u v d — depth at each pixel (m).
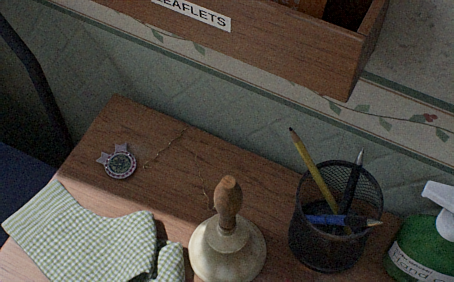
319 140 0.674
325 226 0.676
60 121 0.790
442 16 0.460
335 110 0.615
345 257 0.618
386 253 0.636
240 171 0.714
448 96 0.525
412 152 0.610
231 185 0.527
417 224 0.581
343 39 0.427
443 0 0.448
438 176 0.623
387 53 0.518
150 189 0.703
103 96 0.843
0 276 0.655
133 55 0.718
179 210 0.690
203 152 0.726
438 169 0.614
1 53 0.889
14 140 1.180
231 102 0.698
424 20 0.471
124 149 0.723
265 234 0.675
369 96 0.573
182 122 0.748
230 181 0.529
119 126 0.745
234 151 0.727
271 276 0.652
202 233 0.651
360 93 0.576
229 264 0.628
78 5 0.686
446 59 0.492
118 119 0.750
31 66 0.689
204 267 0.643
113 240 0.660
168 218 0.686
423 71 0.515
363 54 0.447
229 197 0.534
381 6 0.435
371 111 0.589
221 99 0.703
